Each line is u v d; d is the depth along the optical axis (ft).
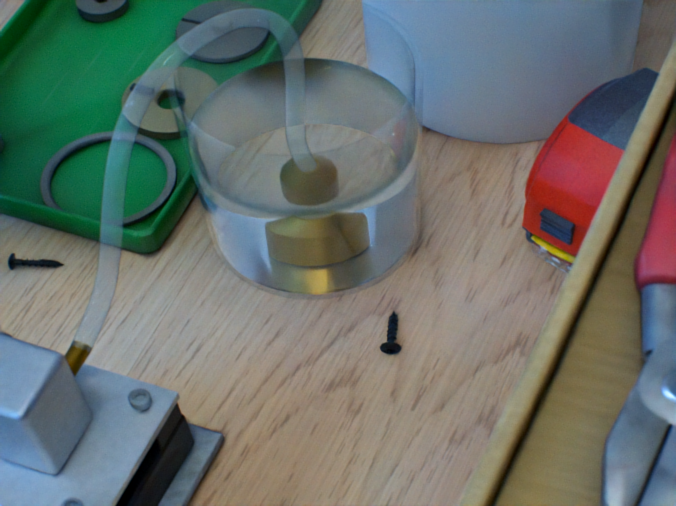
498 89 2.270
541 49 2.190
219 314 2.255
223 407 2.163
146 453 1.983
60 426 1.845
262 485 2.089
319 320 2.240
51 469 1.874
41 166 2.423
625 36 2.284
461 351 2.197
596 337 1.309
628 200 1.378
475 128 2.366
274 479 2.093
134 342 2.234
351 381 2.178
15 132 2.467
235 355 2.212
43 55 2.563
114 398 1.956
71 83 2.522
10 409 1.745
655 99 1.427
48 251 2.337
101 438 1.923
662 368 1.240
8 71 2.547
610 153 2.092
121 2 2.590
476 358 2.189
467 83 2.271
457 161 2.398
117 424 1.934
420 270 2.282
